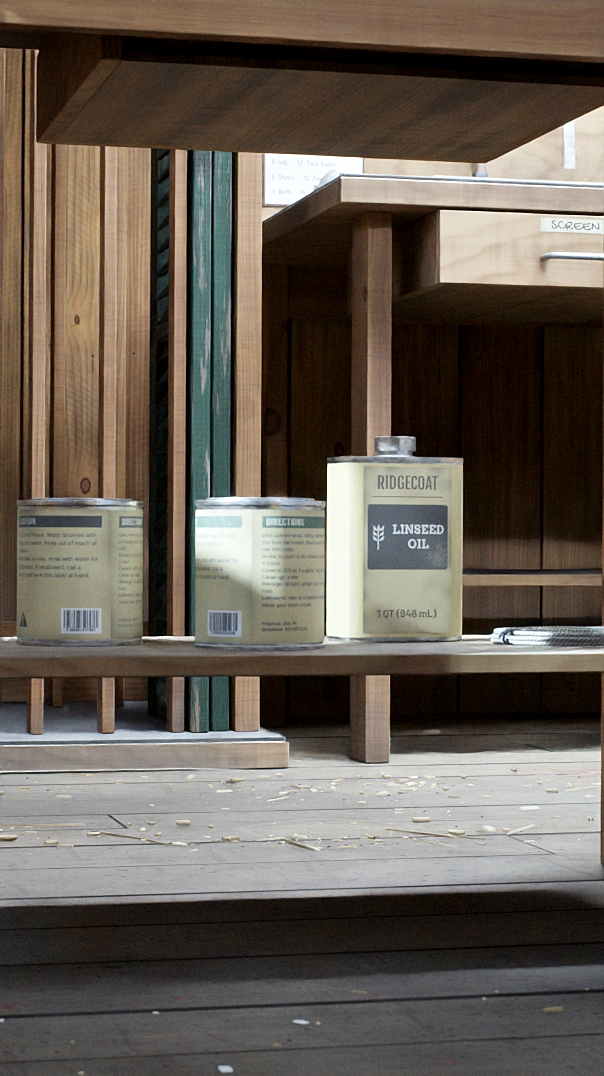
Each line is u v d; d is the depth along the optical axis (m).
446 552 2.091
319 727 4.100
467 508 4.376
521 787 3.118
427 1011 1.628
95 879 2.244
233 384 3.452
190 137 2.215
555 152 4.312
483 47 1.822
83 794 3.005
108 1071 1.435
